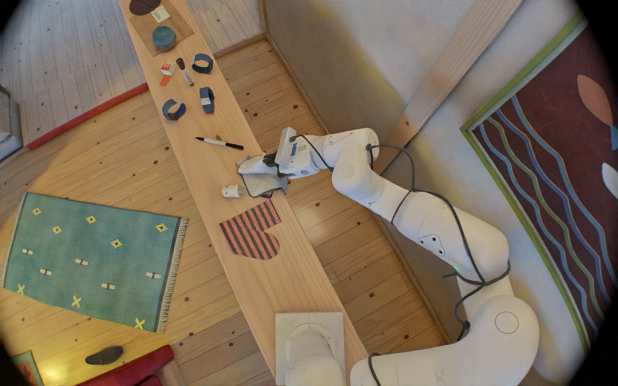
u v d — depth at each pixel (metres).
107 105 1.946
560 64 0.433
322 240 1.732
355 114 1.372
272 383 1.516
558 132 0.496
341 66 1.273
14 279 1.638
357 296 1.645
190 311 1.618
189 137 0.878
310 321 0.721
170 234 1.733
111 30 2.113
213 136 0.878
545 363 0.802
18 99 1.953
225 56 2.097
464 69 0.650
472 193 0.852
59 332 1.565
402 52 0.854
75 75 1.999
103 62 2.026
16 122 1.845
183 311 1.618
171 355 1.470
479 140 0.708
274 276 0.767
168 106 0.831
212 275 1.675
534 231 0.656
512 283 0.839
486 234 0.399
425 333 1.586
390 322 1.605
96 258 1.688
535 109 0.523
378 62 0.997
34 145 1.871
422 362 0.369
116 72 1.998
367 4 0.890
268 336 0.726
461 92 0.714
